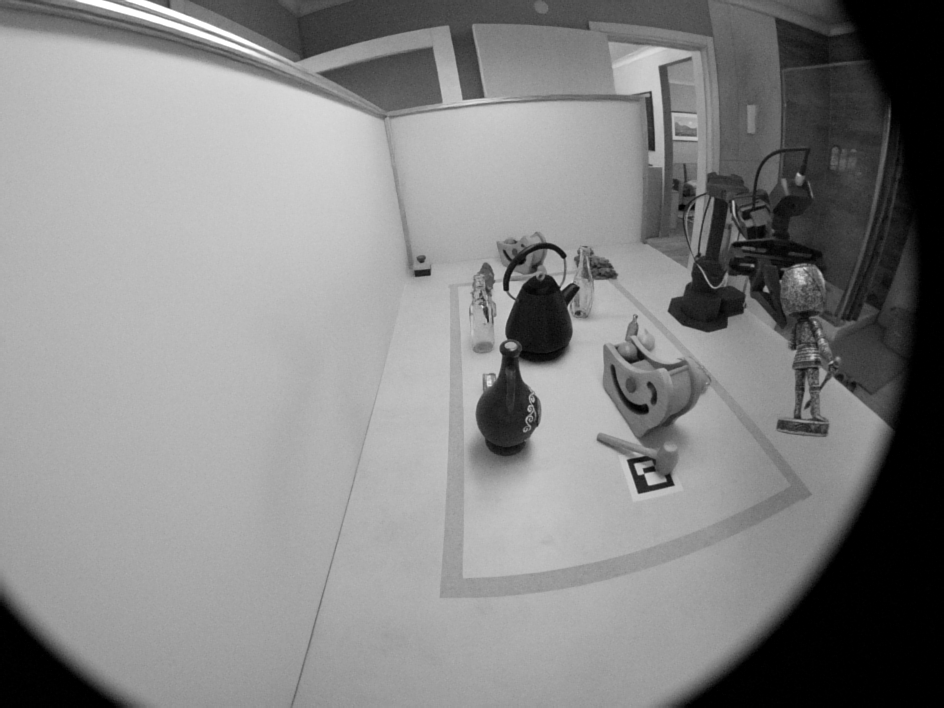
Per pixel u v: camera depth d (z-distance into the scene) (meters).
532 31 1.289
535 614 0.232
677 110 4.138
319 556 0.326
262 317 0.332
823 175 1.194
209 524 0.183
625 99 1.034
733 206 0.329
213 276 0.260
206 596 0.144
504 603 0.258
